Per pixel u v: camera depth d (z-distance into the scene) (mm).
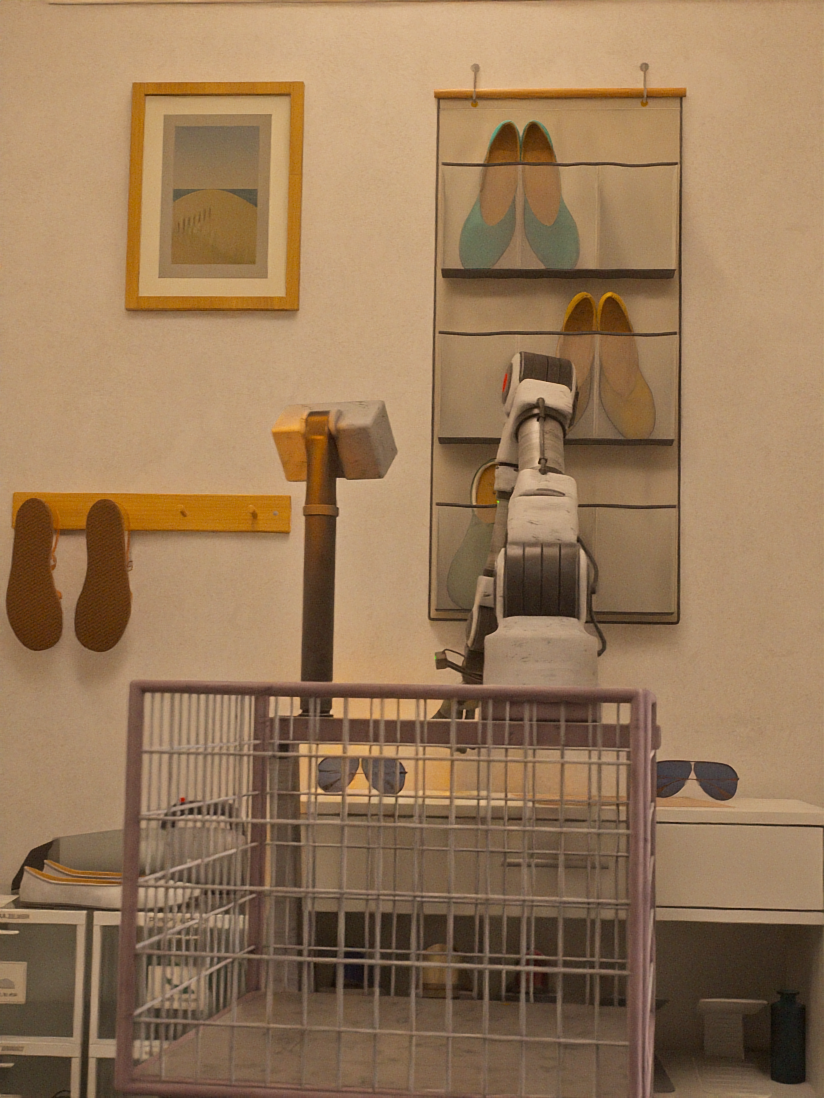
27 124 2958
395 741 2162
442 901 2110
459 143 2893
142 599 2869
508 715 2123
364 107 2921
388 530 2852
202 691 1647
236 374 2893
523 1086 1571
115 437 2897
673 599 2738
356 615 2842
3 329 2928
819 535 2803
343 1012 1988
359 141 2916
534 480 2341
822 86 2871
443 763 2810
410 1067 1587
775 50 2882
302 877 2438
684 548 2816
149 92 2924
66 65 2963
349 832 2440
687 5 2900
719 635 2799
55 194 2944
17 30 2975
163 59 2953
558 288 2859
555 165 2793
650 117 2877
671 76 2890
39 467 2901
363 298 2891
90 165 2944
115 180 2939
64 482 2896
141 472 2889
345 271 2897
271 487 2872
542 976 2450
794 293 2843
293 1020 1932
